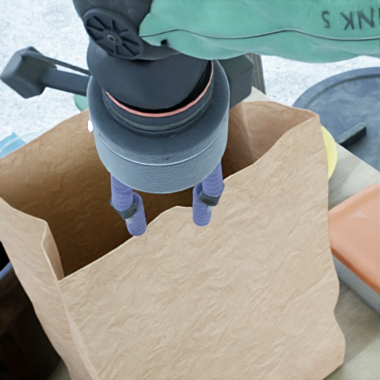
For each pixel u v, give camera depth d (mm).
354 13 330
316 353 927
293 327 870
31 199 800
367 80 1654
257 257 781
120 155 512
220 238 737
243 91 556
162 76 451
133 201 598
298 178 755
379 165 1489
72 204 835
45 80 552
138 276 696
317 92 1646
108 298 685
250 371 868
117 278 683
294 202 769
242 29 365
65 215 837
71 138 796
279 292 833
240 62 539
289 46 366
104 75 447
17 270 823
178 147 499
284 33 361
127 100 459
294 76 2631
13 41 3008
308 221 800
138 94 450
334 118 1592
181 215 693
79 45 2928
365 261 981
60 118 2663
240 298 801
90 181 831
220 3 366
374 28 330
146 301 716
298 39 360
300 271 829
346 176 1186
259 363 868
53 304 808
